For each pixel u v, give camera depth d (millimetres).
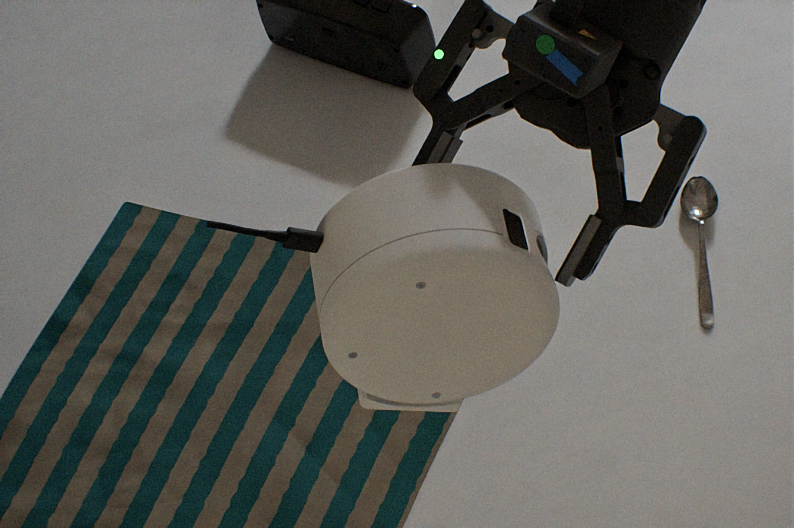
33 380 1410
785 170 1460
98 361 1415
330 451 1341
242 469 1340
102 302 1450
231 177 1518
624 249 1429
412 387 987
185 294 1446
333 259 952
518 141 1509
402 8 1515
